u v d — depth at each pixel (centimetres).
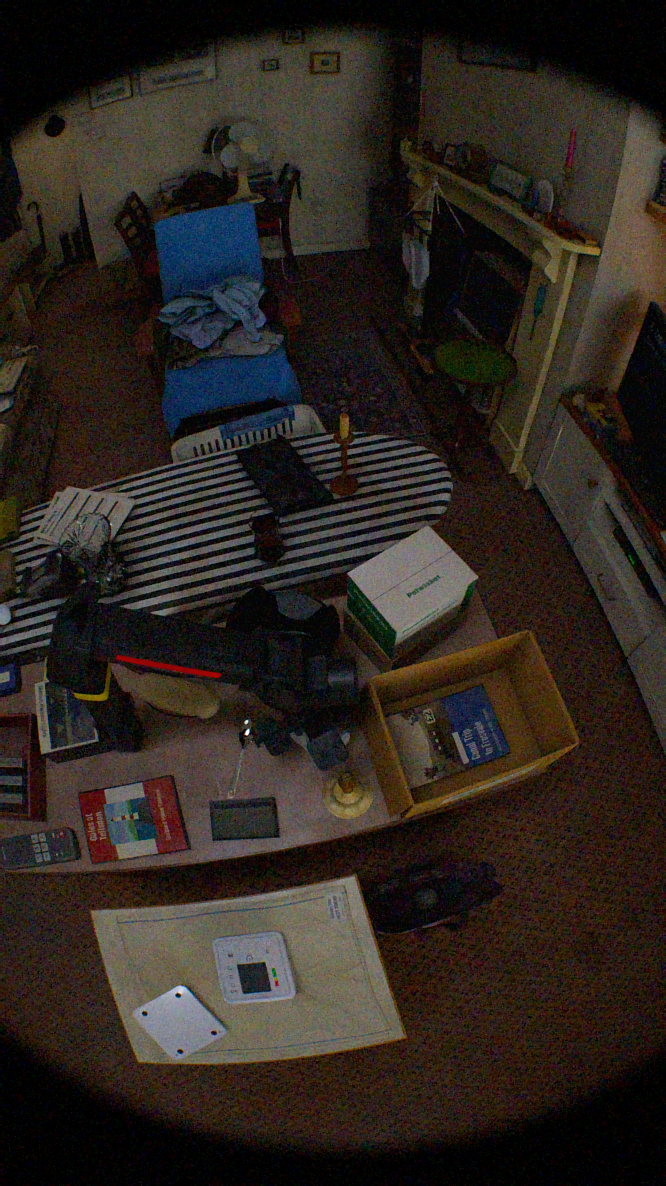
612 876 133.0
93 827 76.6
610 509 172.8
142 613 54.7
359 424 231.2
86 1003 107.1
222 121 224.5
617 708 163.4
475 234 225.8
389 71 207.1
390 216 282.5
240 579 97.6
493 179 142.1
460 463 219.4
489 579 190.1
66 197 319.9
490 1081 96.4
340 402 239.5
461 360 177.0
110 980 62.6
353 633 94.7
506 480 215.8
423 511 106.0
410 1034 109.0
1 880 126.5
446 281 251.3
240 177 218.5
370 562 83.8
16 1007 99.7
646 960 114.6
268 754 86.5
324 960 67.9
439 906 132.0
